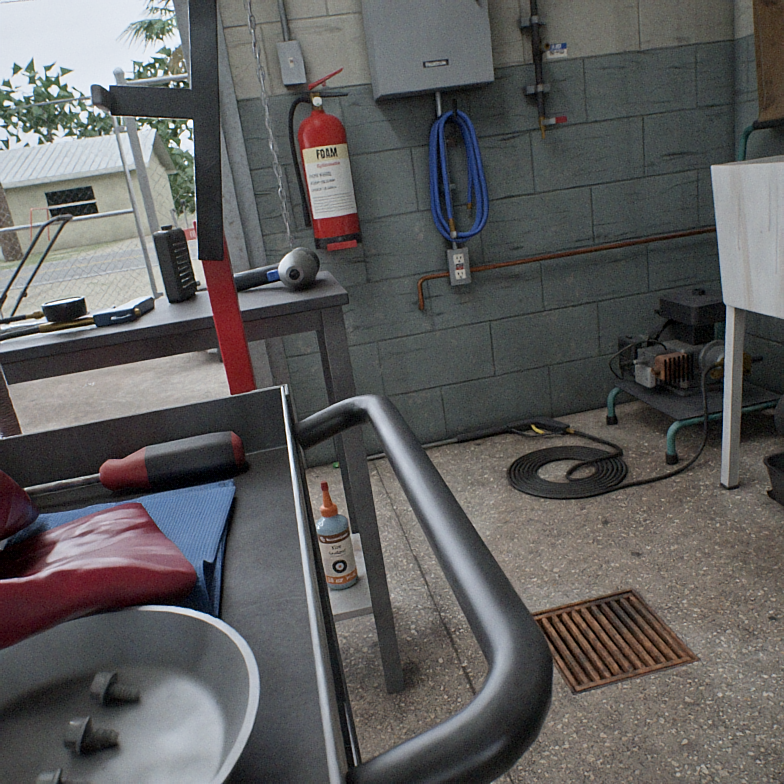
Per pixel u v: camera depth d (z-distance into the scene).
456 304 2.407
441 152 2.186
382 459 2.450
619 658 1.349
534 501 2.000
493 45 2.195
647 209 2.443
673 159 2.410
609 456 2.167
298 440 0.514
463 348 2.456
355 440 1.183
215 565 0.390
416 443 0.409
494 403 2.536
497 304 2.435
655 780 1.075
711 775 1.068
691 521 1.778
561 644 1.409
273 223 2.219
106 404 3.677
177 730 0.257
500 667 0.221
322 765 0.252
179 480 0.521
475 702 0.213
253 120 2.124
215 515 0.447
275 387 0.556
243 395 0.552
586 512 1.898
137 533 0.415
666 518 1.809
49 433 0.531
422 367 2.446
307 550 0.302
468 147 2.214
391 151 2.226
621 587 1.557
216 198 0.744
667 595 1.507
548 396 2.570
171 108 0.712
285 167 2.179
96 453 0.542
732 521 1.750
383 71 2.048
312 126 2.015
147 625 0.299
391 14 2.009
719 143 2.426
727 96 2.385
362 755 1.205
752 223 1.564
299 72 2.068
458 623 1.518
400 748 0.209
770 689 1.214
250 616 0.348
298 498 0.353
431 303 2.389
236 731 0.238
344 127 2.179
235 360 0.805
